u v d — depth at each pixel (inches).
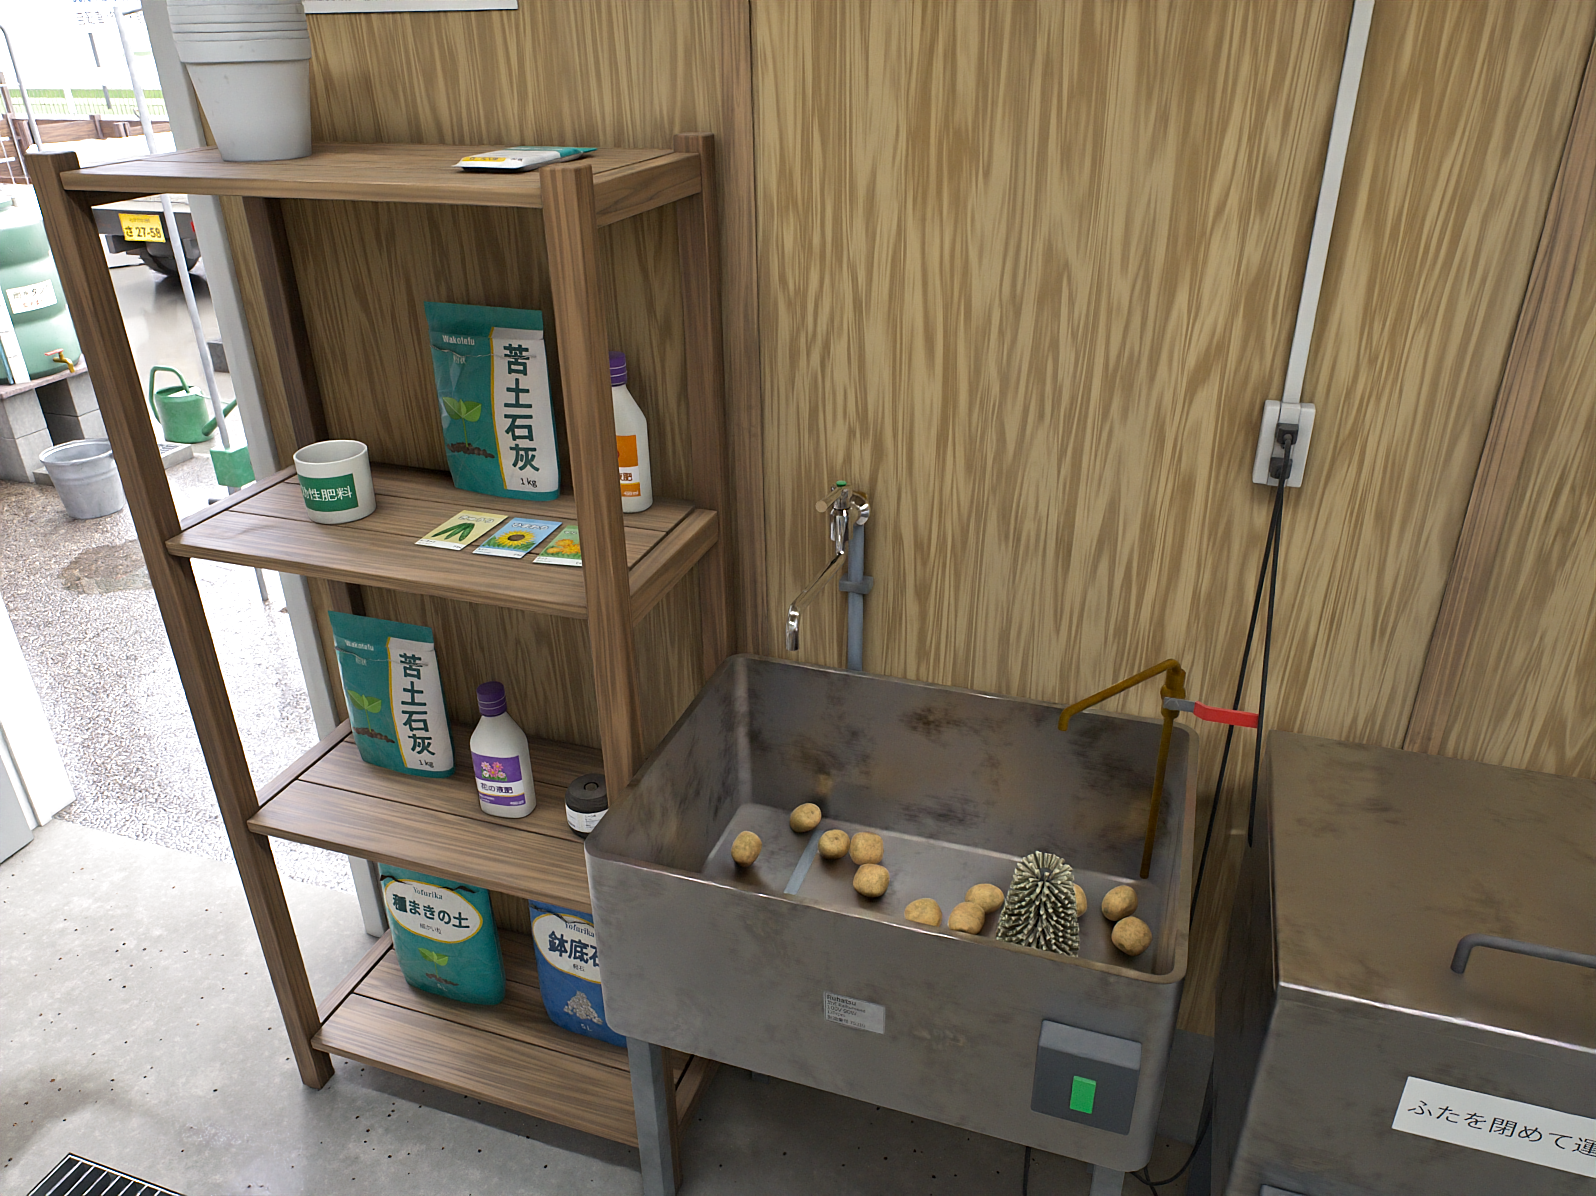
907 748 65.36
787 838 68.14
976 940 45.91
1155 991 43.95
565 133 58.54
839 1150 74.89
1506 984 42.13
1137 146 50.28
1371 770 53.96
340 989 81.65
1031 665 63.21
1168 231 51.37
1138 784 61.48
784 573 65.81
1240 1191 48.08
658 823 58.71
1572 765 55.92
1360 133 47.36
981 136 52.17
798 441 61.87
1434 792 52.39
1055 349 55.28
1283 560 56.15
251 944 92.31
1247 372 52.89
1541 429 49.96
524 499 65.17
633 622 55.01
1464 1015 40.88
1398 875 47.47
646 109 56.64
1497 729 56.35
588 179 45.15
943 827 66.99
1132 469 56.61
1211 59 47.94
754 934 49.65
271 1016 85.63
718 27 53.63
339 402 70.18
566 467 66.84
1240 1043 50.72
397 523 62.46
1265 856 51.36
